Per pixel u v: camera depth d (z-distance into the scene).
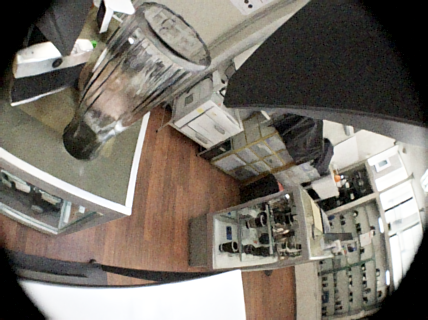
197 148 2.087
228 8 1.286
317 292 2.396
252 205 1.308
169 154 1.732
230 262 1.436
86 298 0.154
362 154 2.632
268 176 2.217
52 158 0.200
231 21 1.393
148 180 1.453
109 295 0.178
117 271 0.646
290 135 1.678
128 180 0.289
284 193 1.168
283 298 2.373
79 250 0.857
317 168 2.245
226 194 2.193
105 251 0.982
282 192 1.180
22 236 0.612
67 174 0.213
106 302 0.170
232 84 0.071
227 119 1.559
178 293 0.254
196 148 2.073
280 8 1.189
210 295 0.298
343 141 2.361
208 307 0.282
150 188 1.441
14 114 0.161
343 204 2.922
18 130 0.164
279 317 2.105
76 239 0.871
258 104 0.059
